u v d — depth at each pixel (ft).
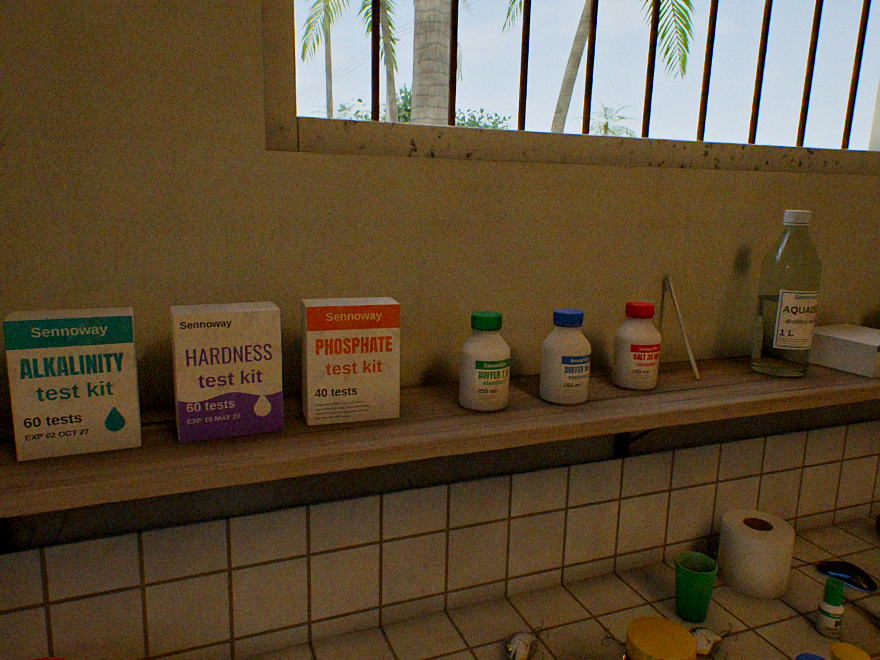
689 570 3.204
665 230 3.395
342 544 3.023
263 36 2.641
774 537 3.455
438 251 2.954
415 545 3.169
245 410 2.353
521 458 3.339
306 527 2.941
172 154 2.483
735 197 3.522
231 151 2.557
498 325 2.663
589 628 3.207
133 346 2.179
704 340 3.638
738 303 3.677
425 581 3.229
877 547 4.036
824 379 3.303
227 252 2.623
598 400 2.873
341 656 2.974
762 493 3.998
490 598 3.396
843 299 3.978
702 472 3.781
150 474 2.043
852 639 3.196
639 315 2.993
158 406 2.640
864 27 3.945
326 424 2.501
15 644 2.587
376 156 2.768
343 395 2.498
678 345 3.576
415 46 16.713
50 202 2.370
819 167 3.877
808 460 4.093
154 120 2.440
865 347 3.365
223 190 2.573
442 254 2.964
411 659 2.965
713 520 3.889
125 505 2.667
